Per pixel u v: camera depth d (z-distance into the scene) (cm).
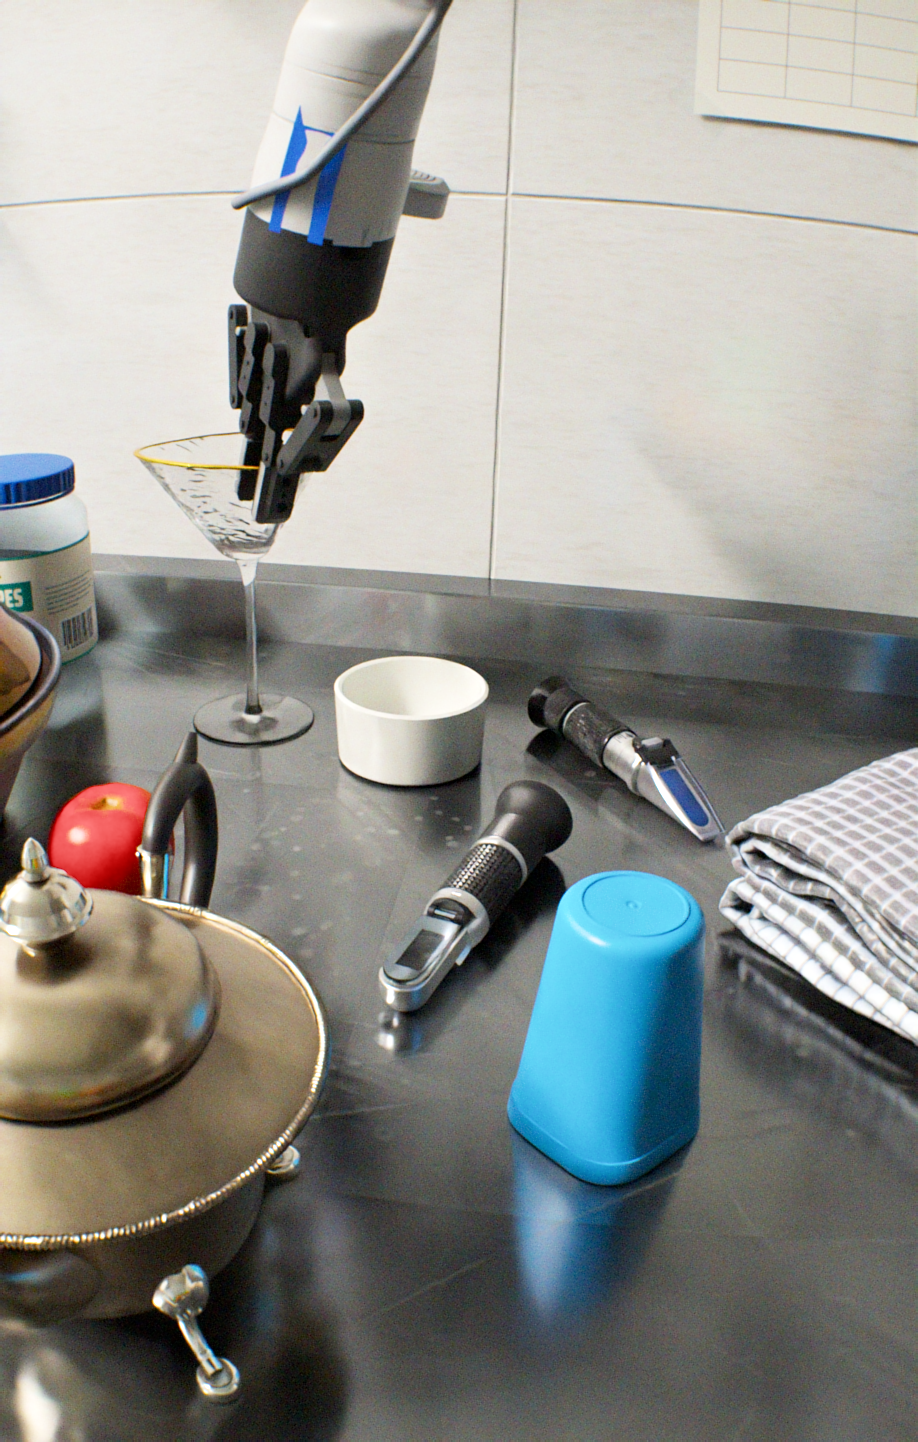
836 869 47.0
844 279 72.5
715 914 55.4
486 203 73.6
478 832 61.8
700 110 68.5
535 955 52.1
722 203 71.5
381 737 64.5
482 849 54.3
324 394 54.3
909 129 66.8
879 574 81.0
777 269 72.9
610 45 67.7
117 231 77.2
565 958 38.1
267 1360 32.1
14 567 70.4
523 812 57.2
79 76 72.2
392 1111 42.7
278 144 48.1
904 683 80.5
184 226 76.6
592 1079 38.4
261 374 58.5
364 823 62.2
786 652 80.9
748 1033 47.4
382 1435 29.9
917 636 79.1
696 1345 33.1
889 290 72.3
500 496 82.4
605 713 68.7
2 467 72.4
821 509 79.6
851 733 74.7
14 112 73.7
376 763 65.4
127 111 73.2
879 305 72.8
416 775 65.4
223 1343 32.6
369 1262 36.0
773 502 79.9
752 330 74.9
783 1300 34.7
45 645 60.6
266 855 58.8
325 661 82.3
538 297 76.0
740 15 65.2
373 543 85.3
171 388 82.0
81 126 73.9
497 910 52.5
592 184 72.1
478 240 74.8
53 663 57.1
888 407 75.8
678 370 76.9
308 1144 40.9
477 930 50.8
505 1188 39.3
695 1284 35.4
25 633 57.5
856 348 74.4
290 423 58.0
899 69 65.1
